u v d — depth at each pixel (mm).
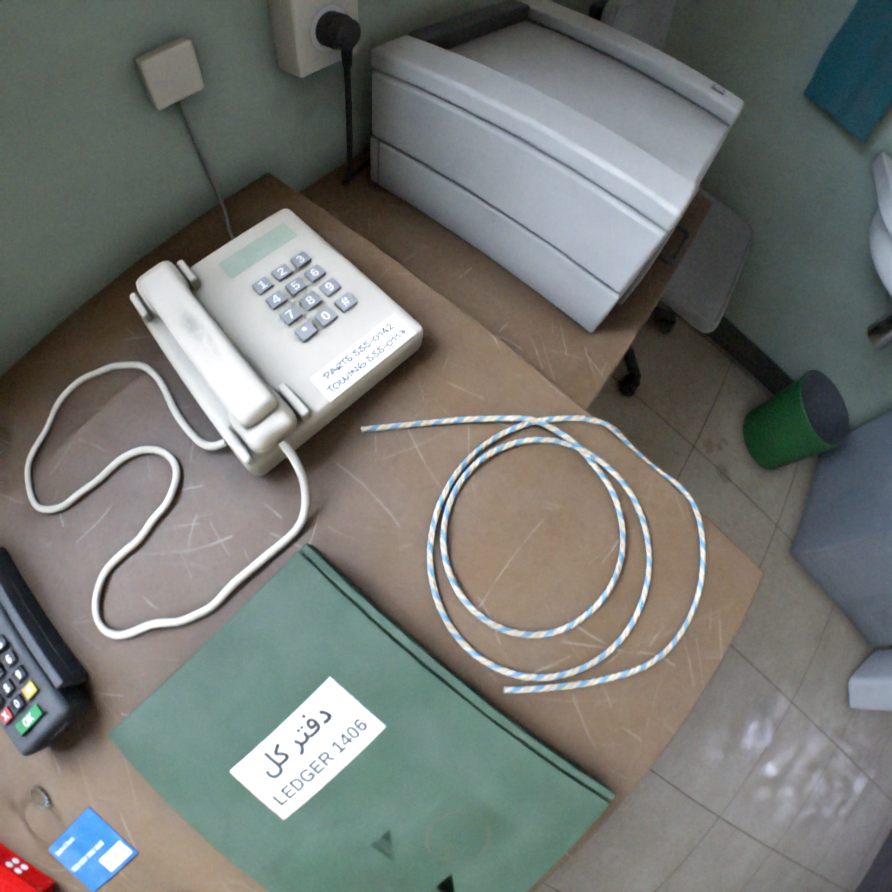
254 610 267
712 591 278
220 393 291
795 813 513
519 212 419
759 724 708
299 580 277
